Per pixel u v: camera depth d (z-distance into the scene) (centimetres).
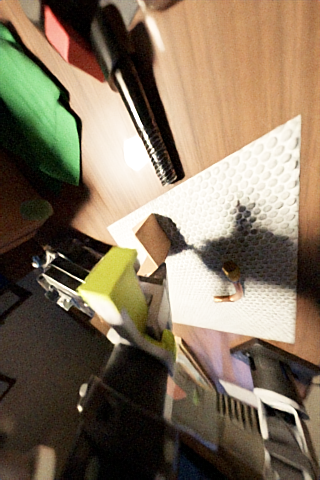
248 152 12.4
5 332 123.6
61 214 33.3
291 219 14.0
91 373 184.0
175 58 11.1
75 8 10.8
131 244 28.0
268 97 10.3
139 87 11.3
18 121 17.8
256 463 98.3
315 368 25.8
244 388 52.5
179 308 35.6
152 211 20.8
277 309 21.8
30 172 28.5
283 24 8.4
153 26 10.5
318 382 111.0
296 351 26.4
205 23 9.5
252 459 100.2
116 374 7.8
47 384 142.4
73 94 15.9
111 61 9.9
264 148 11.8
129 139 16.3
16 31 14.5
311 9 7.7
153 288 10.9
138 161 17.4
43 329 148.2
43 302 152.6
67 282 22.1
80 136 18.8
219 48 9.9
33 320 142.3
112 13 8.9
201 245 20.7
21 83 15.3
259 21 8.6
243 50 9.5
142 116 12.0
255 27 8.8
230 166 13.5
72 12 10.6
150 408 7.1
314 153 10.9
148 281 11.7
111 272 6.2
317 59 8.6
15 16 13.8
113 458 5.6
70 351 167.1
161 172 14.5
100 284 5.7
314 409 102.8
